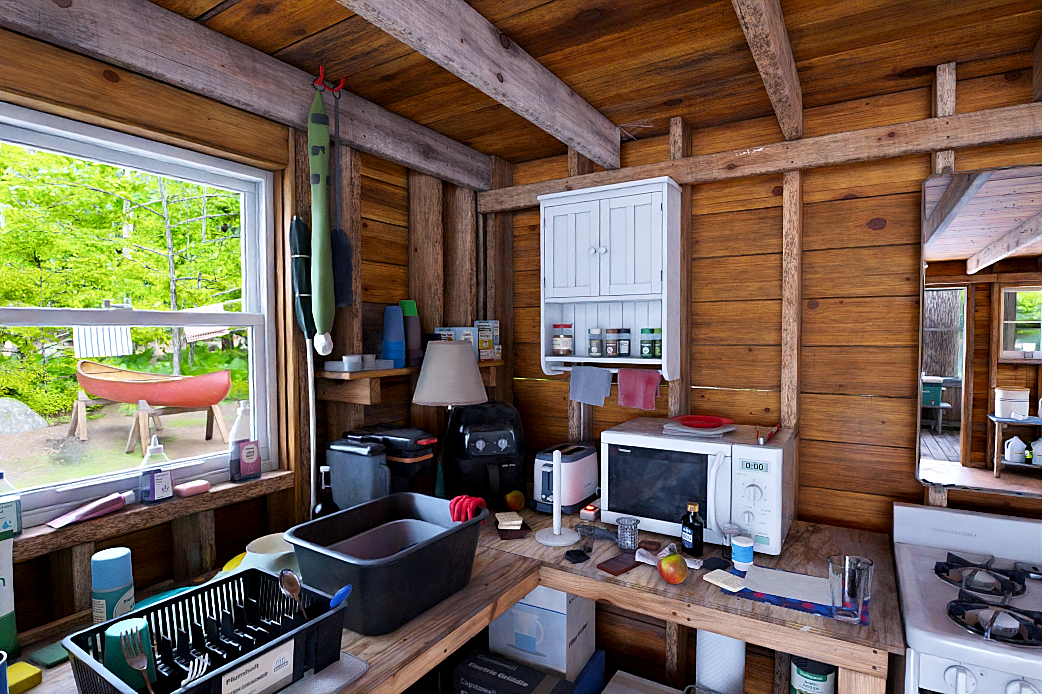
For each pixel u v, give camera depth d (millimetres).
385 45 1436
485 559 1481
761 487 1468
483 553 1521
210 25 1326
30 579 1201
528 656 1812
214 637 1031
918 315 1698
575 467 1858
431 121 1968
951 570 1358
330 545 1268
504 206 2276
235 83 1392
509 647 1846
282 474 1582
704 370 2057
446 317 2401
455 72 1260
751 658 1998
